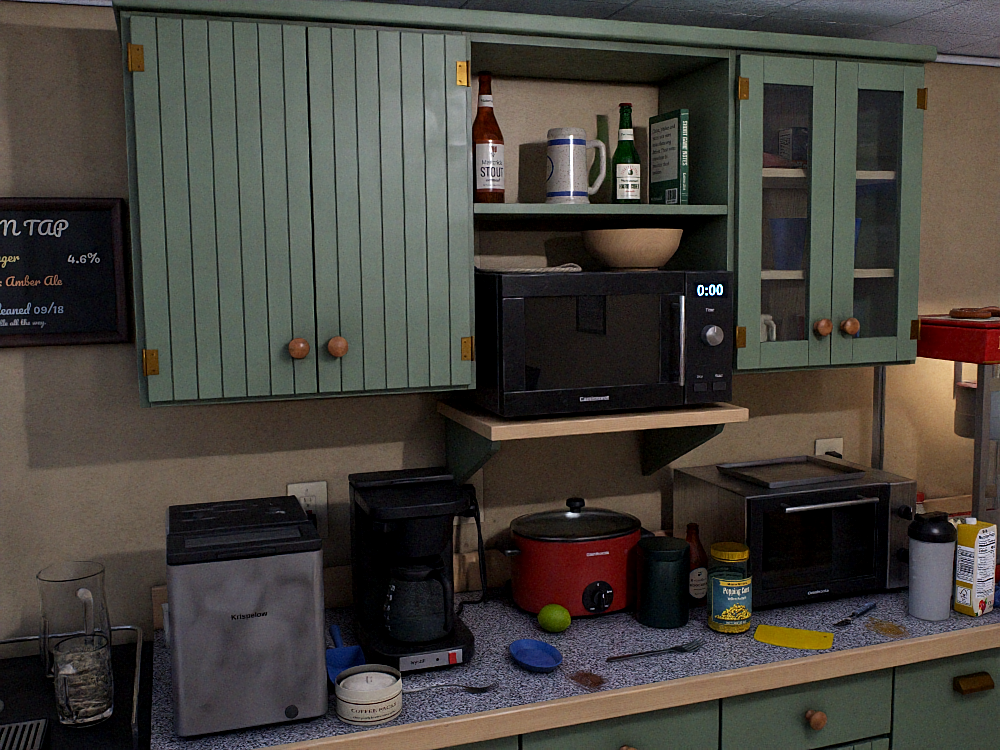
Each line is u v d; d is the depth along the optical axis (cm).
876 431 247.9
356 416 216.2
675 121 212.3
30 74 188.7
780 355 211.4
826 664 186.0
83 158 193.2
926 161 259.4
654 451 234.1
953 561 224.9
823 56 209.9
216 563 153.6
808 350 213.7
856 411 259.8
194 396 172.7
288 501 183.2
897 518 217.7
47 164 191.2
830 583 213.3
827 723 191.6
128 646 200.9
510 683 176.6
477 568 226.7
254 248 173.6
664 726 179.4
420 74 180.1
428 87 180.9
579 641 195.8
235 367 174.5
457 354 187.7
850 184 213.0
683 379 192.8
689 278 196.0
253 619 156.4
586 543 204.5
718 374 200.3
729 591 196.6
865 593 221.2
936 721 200.8
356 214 178.9
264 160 172.7
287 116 173.2
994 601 210.5
